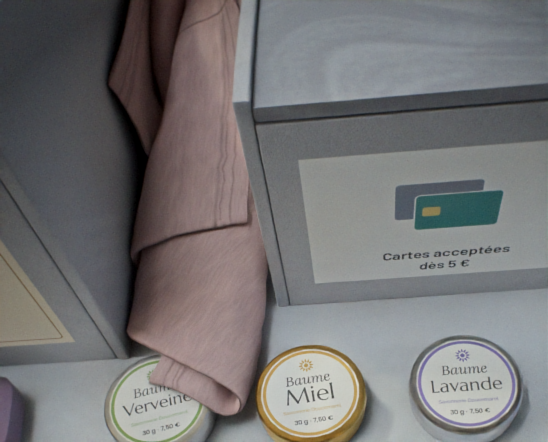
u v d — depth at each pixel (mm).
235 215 436
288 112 313
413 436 401
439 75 312
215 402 396
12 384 419
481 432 378
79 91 380
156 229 437
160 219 439
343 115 318
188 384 395
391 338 431
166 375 401
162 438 390
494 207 371
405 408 409
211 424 406
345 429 384
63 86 358
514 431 397
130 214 457
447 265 414
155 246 439
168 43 512
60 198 346
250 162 339
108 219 414
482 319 432
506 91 306
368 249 399
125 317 434
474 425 379
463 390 389
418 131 325
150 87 505
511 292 439
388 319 437
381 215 374
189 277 424
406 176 349
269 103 311
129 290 445
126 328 434
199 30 499
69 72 368
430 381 393
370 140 329
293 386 398
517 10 338
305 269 414
